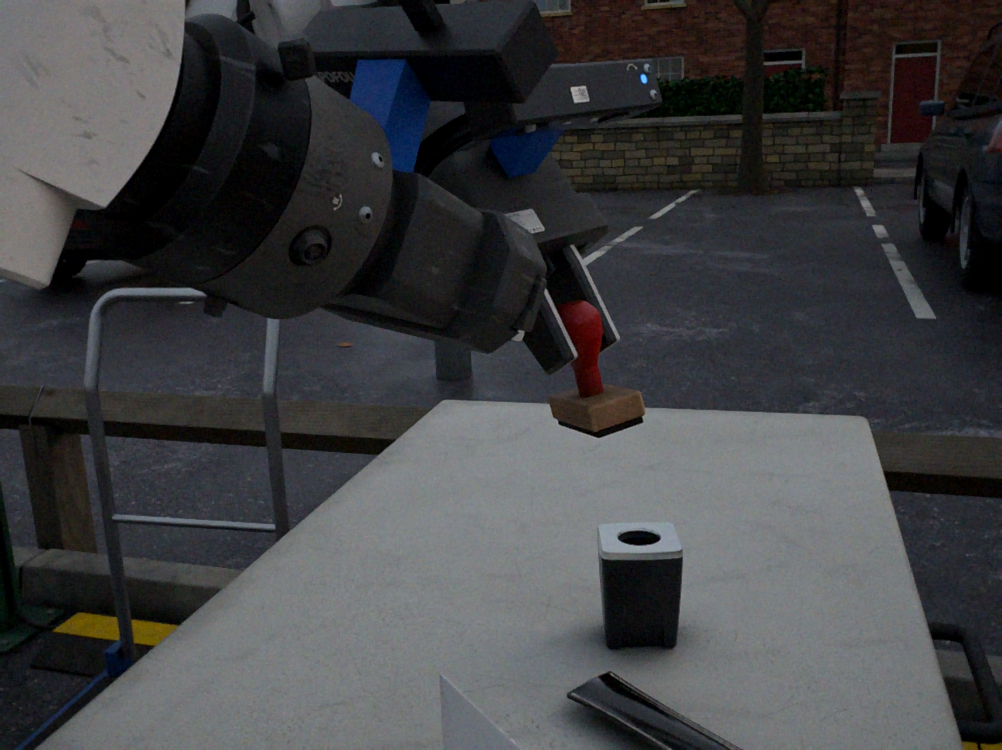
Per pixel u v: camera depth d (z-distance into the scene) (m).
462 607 0.823
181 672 0.740
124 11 0.274
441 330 0.394
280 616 0.820
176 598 2.342
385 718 0.672
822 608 0.798
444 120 0.521
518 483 1.102
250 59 0.306
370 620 0.807
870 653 0.729
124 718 0.684
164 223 0.304
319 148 0.323
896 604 0.799
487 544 0.945
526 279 0.392
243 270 0.327
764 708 0.667
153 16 0.281
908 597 0.810
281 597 0.854
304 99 0.322
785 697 0.678
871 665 0.713
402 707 0.684
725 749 0.589
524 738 0.645
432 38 0.378
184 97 0.294
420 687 0.708
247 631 0.798
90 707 0.699
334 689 0.710
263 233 0.318
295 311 0.358
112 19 0.272
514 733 0.650
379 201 0.346
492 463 1.170
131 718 0.684
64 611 2.415
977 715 1.814
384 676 0.724
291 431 2.306
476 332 0.390
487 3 0.375
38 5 0.258
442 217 0.373
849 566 0.869
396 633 0.785
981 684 0.718
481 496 1.067
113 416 2.464
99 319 1.768
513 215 0.519
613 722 0.637
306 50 0.304
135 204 0.305
